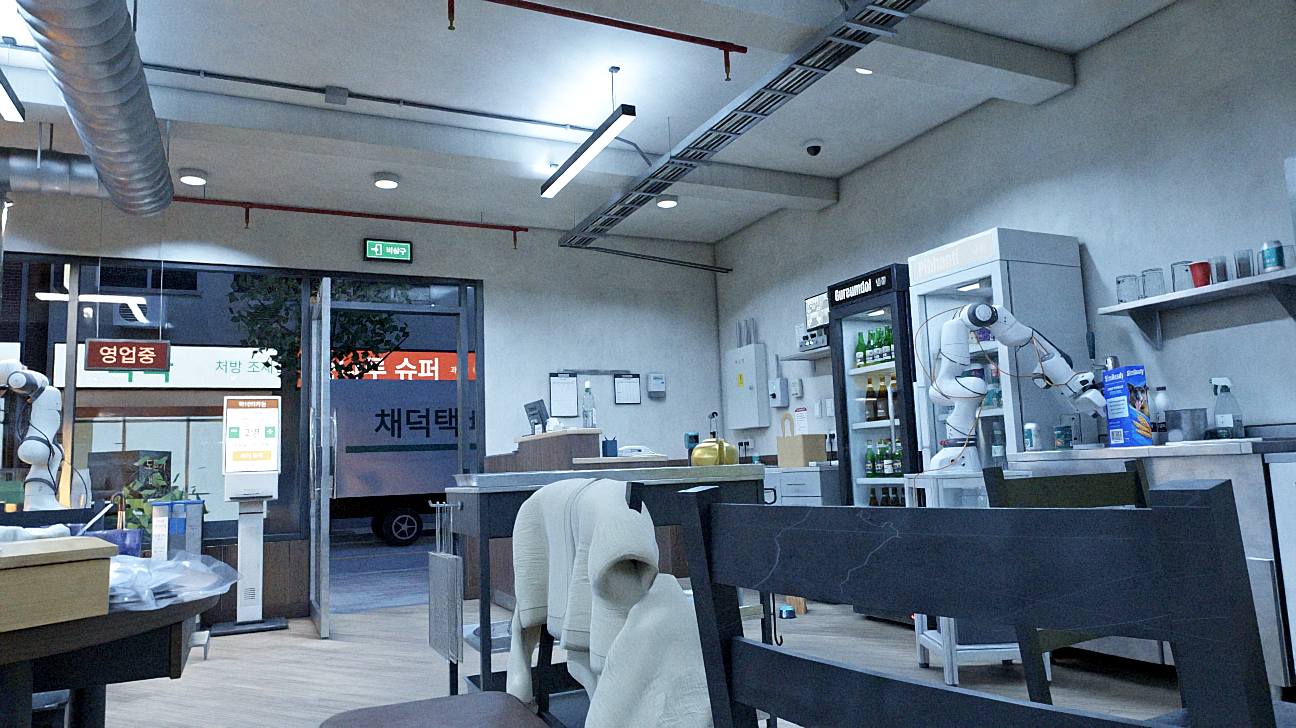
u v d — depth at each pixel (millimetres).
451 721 1431
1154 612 426
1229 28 3472
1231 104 3460
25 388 3796
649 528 1362
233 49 3755
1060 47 4050
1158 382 3722
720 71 4153
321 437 4940
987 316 3456
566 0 3187
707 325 7203
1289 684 2694
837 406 4848
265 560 5544
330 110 4395
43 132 4532
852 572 566
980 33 3872
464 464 6152
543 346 6549
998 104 4546
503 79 4143
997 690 3156
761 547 648
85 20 2605
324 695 3494
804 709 623
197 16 3481
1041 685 1293
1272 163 3318
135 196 4137
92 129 3367
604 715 1257
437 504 2452
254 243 5754
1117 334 3902
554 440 4737
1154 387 3738
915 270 4297
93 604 952
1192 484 414
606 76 4156
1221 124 3495
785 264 6343
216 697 3535
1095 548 447
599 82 4217
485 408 6300
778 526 630
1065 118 4168
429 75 4071
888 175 5326
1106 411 3473
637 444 6786
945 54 3757
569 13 3379
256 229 5771
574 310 6697
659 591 1343
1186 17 3633
